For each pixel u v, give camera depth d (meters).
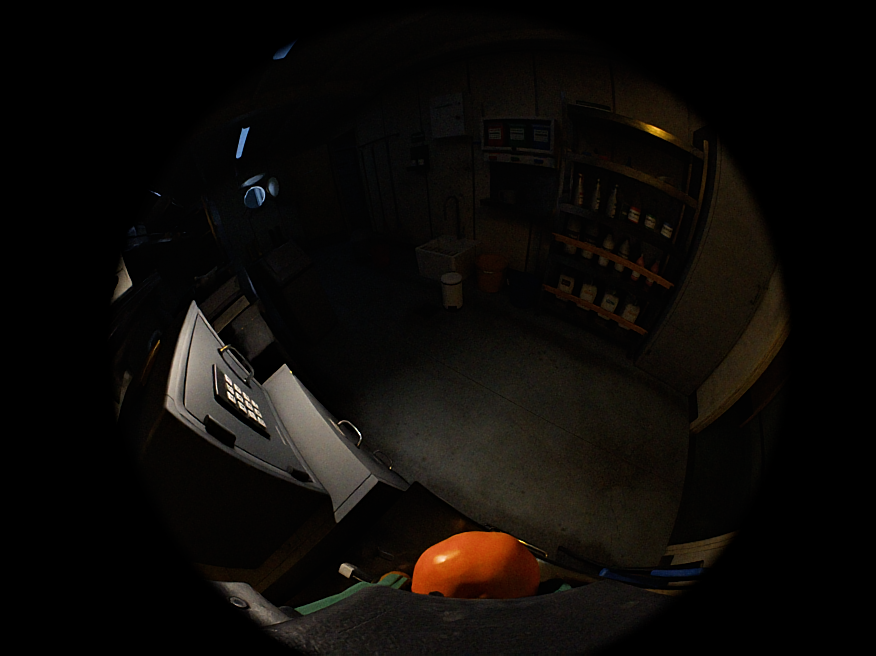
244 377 0.373
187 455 0.084
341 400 1.295
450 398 1.282
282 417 0.446
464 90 0.972
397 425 1.176
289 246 1.249
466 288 2.062
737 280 0.402
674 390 1.103
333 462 0.378
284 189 2.479
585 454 0.962
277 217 2.678
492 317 1.754
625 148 0.720
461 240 2.143
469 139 1.366
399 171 2.006
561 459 0.969
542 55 0.406
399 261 2.595
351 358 1.538
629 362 1.343
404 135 1.605
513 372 1.380
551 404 1.200
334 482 0.348
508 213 1.721
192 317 0.205
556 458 0.978
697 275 0.644
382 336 1.677
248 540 0.151
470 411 1.217
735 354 0.539
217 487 0.116
